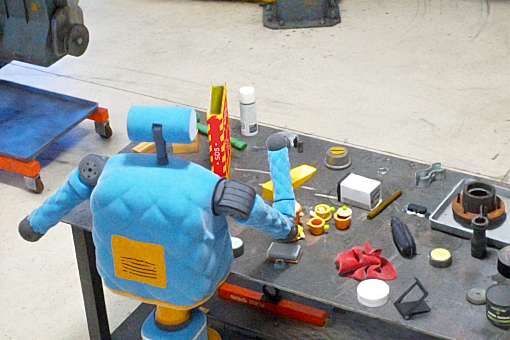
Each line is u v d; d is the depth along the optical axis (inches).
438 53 277.47
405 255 153.81
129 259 143.41
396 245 155.80
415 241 156.35
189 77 273.32
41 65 225.84
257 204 142.38
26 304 203.58
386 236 157.65
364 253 151.07
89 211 166.39
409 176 170.04
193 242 139.61
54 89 271.55
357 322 182.57
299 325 182.65
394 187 167.76
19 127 242.85
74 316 200.10
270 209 146.53
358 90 263.82
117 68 279.12
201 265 141.67
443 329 140.81
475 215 157.52
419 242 156.12
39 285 208.03
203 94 265.86
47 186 235.90
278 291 183.58
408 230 155.21
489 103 255.80
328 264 152.98
